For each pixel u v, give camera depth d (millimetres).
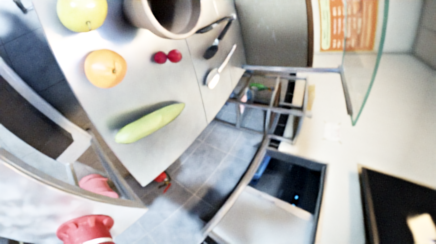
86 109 216
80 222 233
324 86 831
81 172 965
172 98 306
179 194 815
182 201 739
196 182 868
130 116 254
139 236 516
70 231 201
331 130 464
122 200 365
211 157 1049
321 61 1109
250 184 1716
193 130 345
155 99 283
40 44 921
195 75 348
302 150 549
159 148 285
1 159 194
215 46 360
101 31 236
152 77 281
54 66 961
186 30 203
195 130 349
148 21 167
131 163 249
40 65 913
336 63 878
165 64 299
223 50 424
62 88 977
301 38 320
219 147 1110
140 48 270
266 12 408
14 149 735
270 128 890
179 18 231
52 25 199
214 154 1064
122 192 467
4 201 158
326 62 1026
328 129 492
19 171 206
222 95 421
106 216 278
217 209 552
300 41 325
